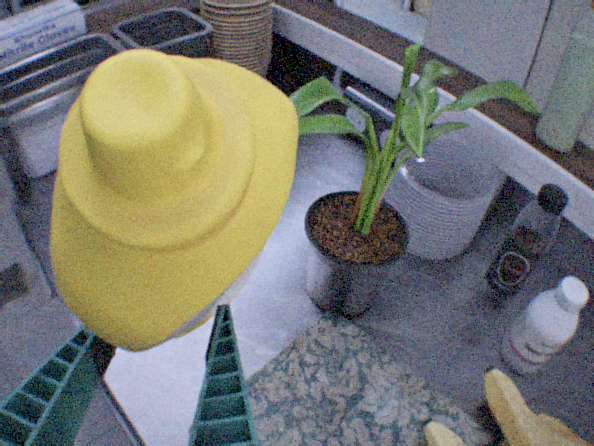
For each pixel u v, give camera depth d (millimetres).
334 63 879
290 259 662
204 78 88
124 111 66
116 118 65
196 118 71
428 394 521
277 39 1008
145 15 830
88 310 109
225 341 152
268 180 105
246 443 107
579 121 578
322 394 519
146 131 64
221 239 98
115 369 524
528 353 508
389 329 589
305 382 529
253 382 525
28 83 729
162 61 67
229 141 87
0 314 1515
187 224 83
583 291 453
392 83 786
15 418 105
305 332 576
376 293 592
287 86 993
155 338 112
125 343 115
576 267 651
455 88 727
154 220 82
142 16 826
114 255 95
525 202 689
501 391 446
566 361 554
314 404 509
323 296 581
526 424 420
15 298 1574
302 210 731
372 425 493
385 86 803
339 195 586
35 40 736
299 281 636
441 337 583
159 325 107
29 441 98
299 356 552
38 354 1426
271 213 107
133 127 64
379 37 846
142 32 844
